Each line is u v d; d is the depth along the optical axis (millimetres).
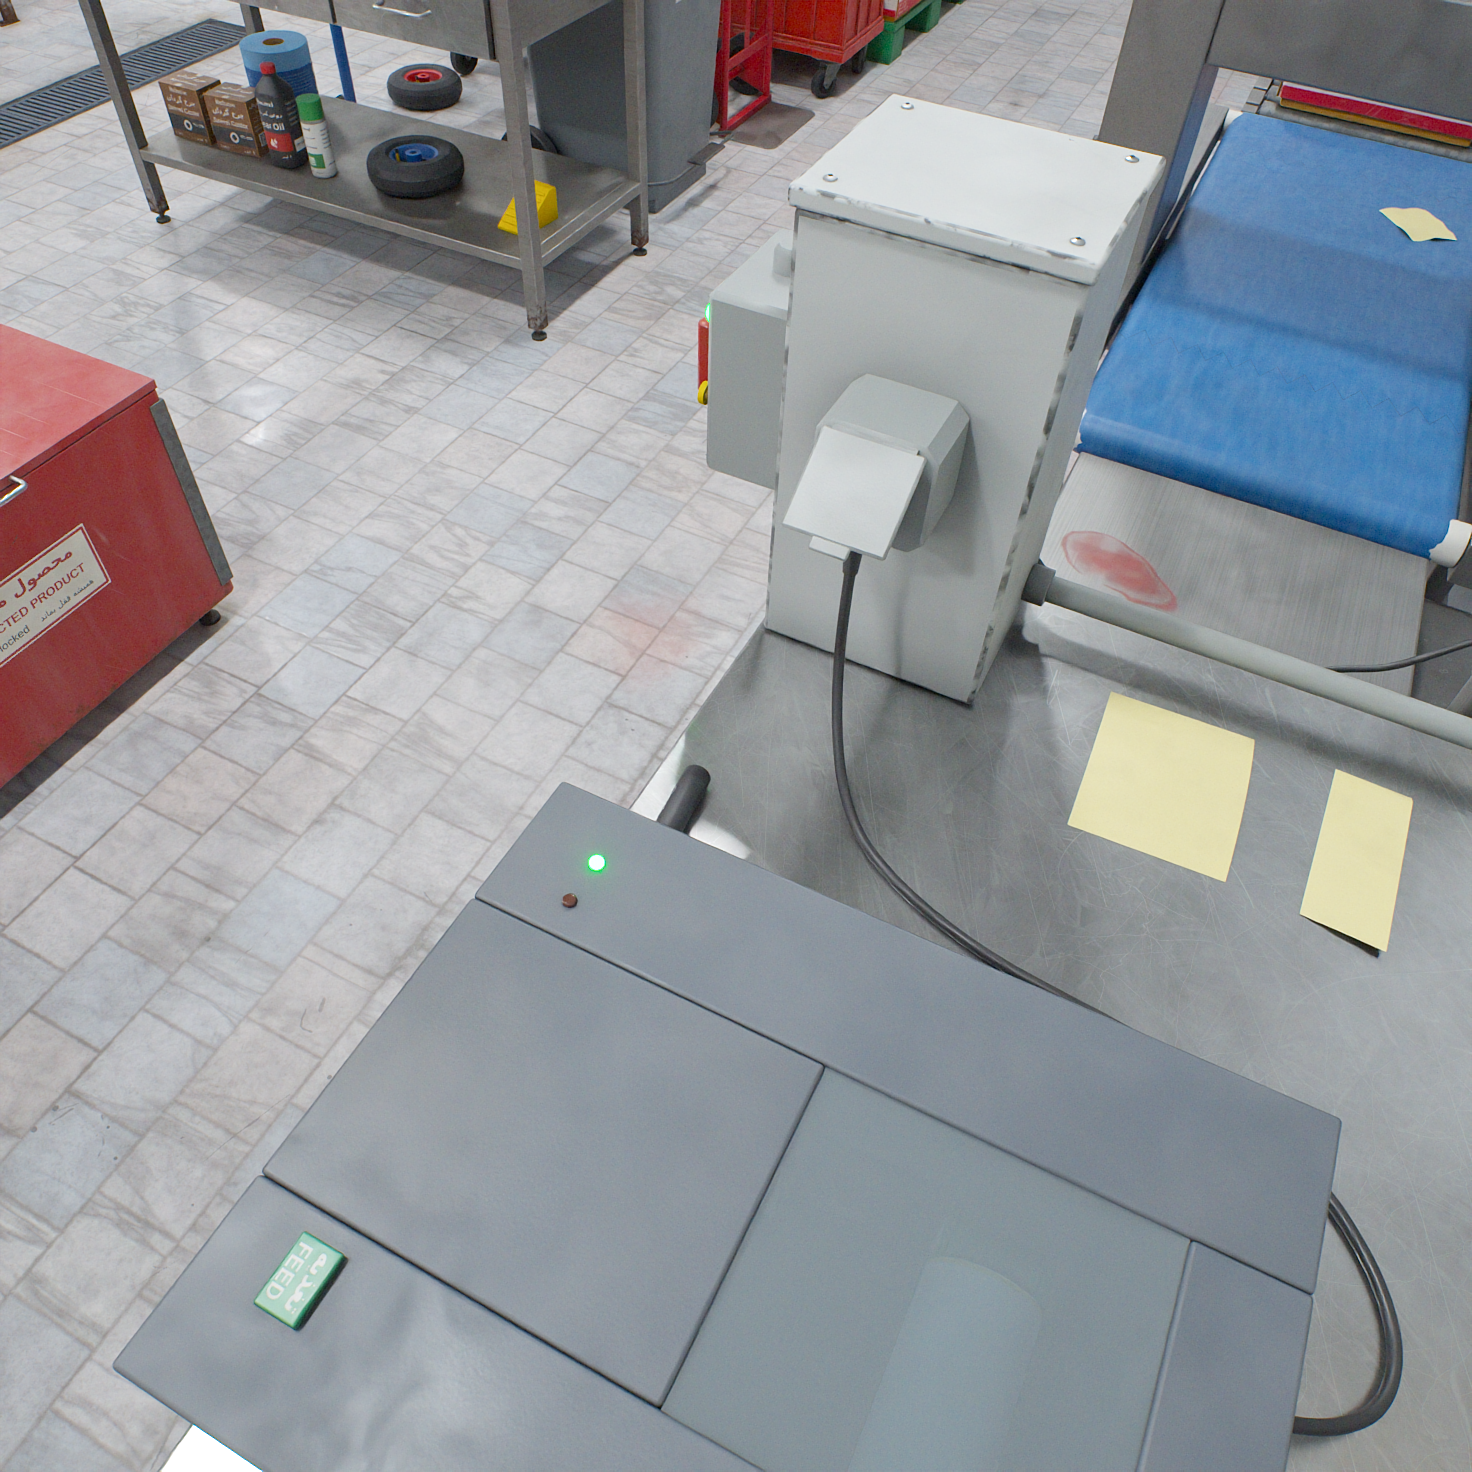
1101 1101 395
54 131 3767
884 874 686
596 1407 328
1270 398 1617
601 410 2823
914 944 432
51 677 1937
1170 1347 344
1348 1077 617
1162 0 1610
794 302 630
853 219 578
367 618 2317
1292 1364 342
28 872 1894
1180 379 1639
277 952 1818
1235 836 713
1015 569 714
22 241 3275
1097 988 647
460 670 2233
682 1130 382
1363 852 713
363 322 3048
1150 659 821
